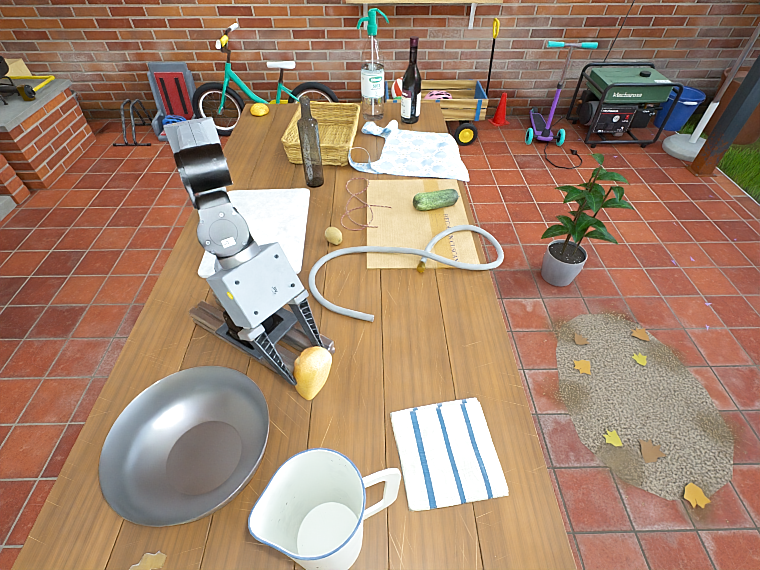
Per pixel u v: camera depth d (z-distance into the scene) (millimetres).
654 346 1784
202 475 691
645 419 1550
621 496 1364
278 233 1130
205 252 1075
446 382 820
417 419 759
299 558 444
